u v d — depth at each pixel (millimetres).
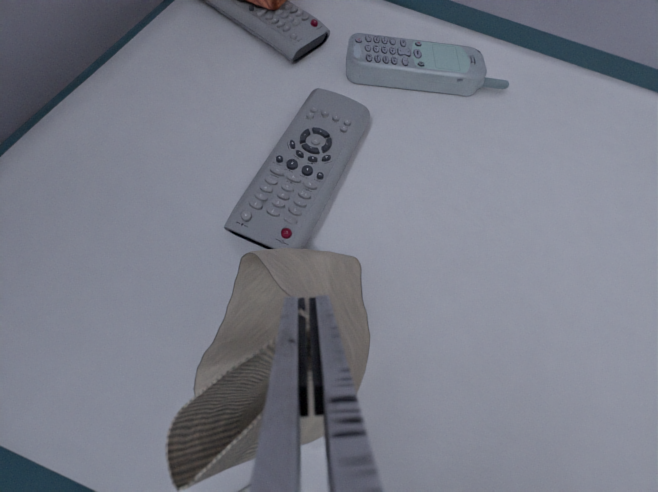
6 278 219
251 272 230
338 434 55
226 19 355
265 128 296
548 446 209
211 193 262
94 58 376
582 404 222
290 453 52
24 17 299
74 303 217
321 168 255
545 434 212
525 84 359
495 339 235
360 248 255
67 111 281
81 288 221
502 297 249
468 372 223
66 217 242
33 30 310
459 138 315
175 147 278
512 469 202
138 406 196
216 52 332
